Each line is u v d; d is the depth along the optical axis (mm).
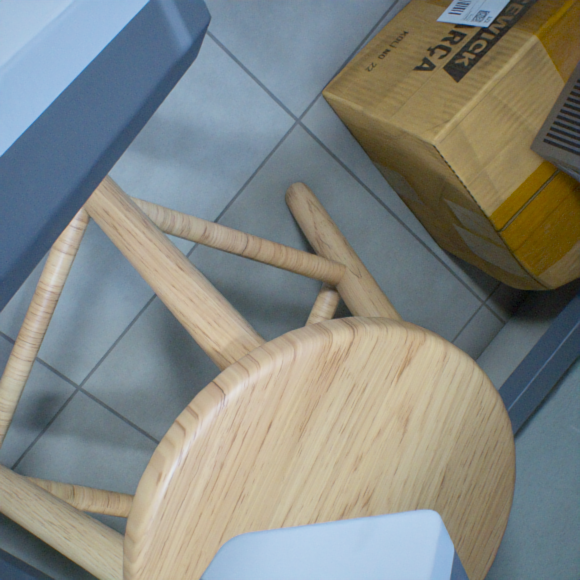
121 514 1127
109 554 929
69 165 66
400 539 105
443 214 1300
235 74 1250
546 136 1169
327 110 1309
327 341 841
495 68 1149
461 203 1219
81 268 1245
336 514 895
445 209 1279
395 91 1218
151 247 960
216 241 1079
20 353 1065
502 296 1496
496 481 950
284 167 1309
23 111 64
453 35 1220
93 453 1319
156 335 1307
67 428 1296
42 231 63
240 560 111
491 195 1183
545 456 1384
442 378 894
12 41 68
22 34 69
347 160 1340
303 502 878
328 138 1321
